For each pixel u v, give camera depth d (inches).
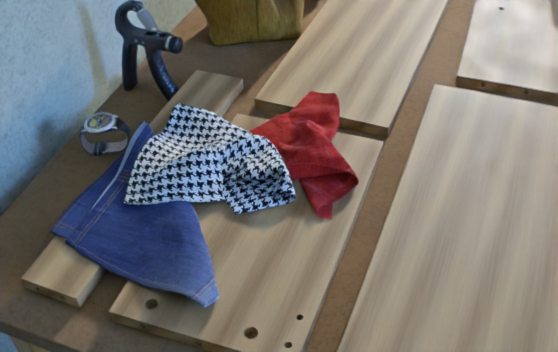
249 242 31.01
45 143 38.23
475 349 26.26
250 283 29.29
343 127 37.76
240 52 43.97
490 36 42.85
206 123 36.76
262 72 42.15
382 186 34.26
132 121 39.21
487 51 41.57
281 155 35.18
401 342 26.72
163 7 47.13
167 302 28.74
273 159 33.61
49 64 36.92
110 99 40.94
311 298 28.54
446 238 30.57
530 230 30.63
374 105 37.98
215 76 40.83
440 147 35.13
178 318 28.11
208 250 30.36
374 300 28.29
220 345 27.09
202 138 36.24
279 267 29.86
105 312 29.37
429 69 41.60
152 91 41.30
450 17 46.15
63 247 31.31
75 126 40.63
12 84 34.43
